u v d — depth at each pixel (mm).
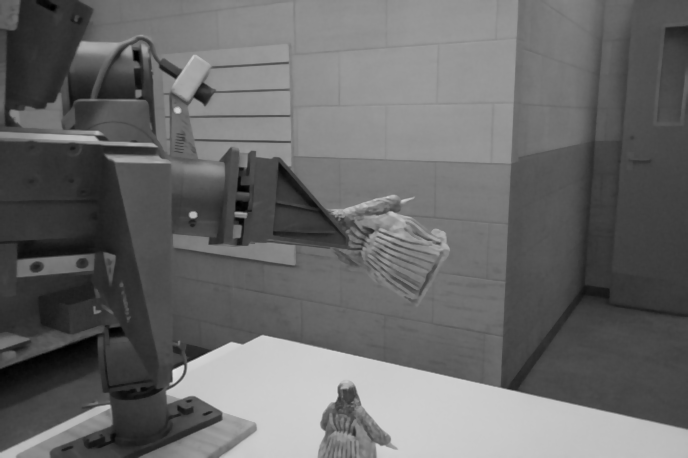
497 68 2179
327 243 494
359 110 2502
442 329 2475
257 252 2900
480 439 735
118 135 370
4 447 2408
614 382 2960
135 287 239
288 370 939
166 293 237
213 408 773
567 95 3277
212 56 2837
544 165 2970
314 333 2828
